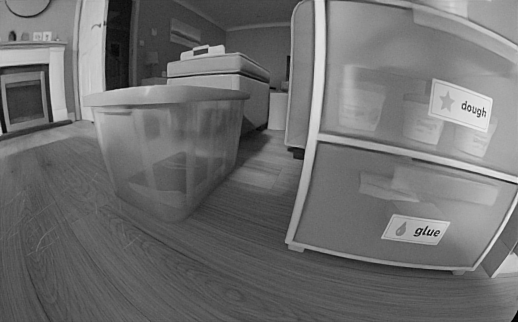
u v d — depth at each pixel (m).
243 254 0.250
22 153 0.603
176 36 3.055
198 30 3.577
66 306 0.116
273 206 0.376
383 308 0.123
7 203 0.246
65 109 1.557
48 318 0.090
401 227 0.152
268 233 0.295
